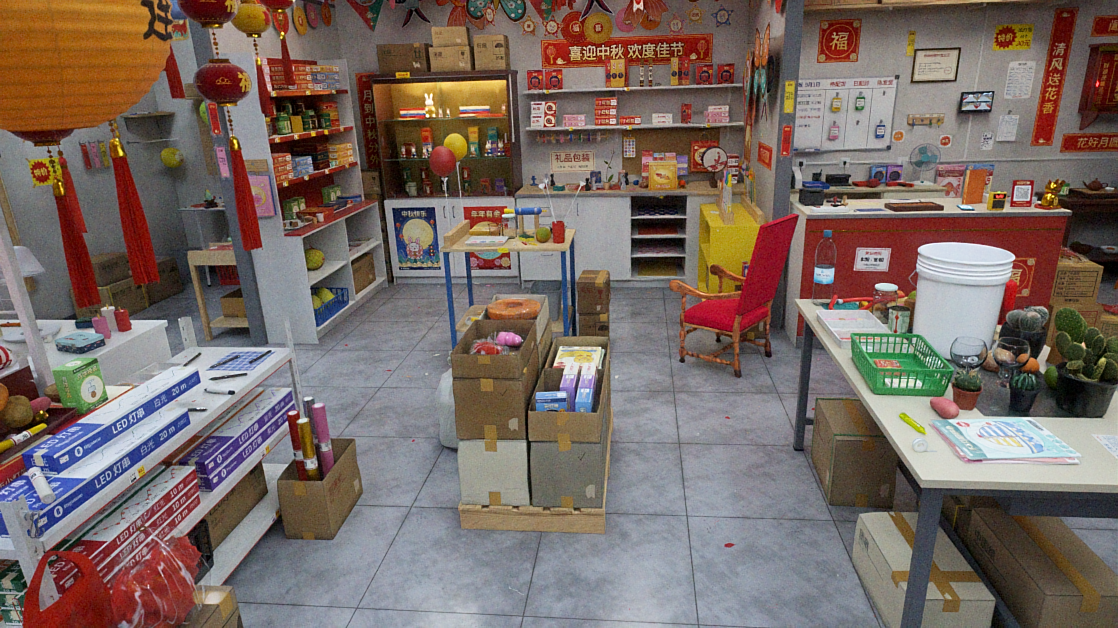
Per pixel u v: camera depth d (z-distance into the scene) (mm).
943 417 1995
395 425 3658
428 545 2689
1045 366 2328
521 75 6016
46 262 5227
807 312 2936
